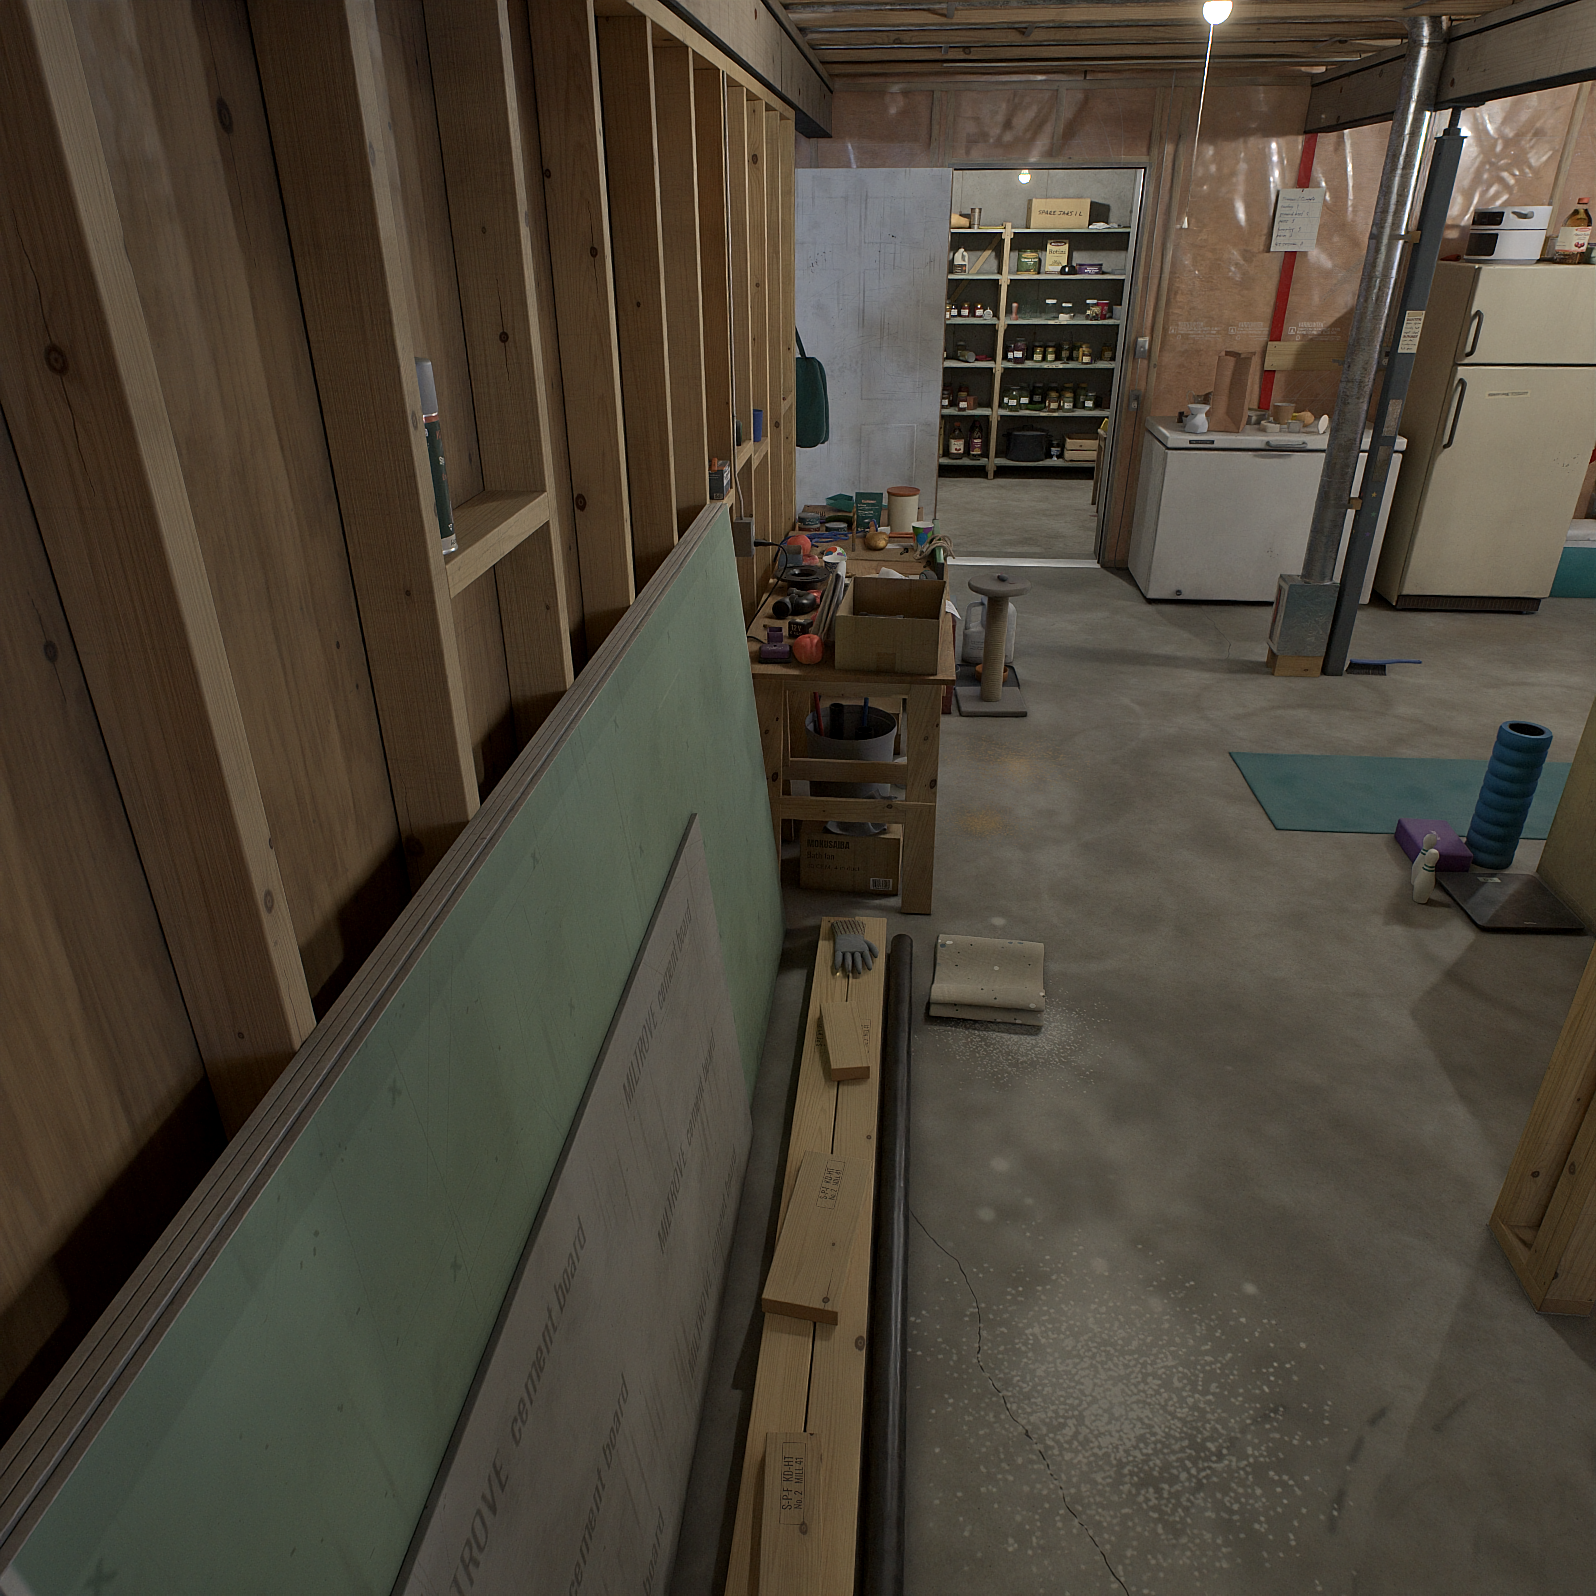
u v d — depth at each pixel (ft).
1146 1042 9.224
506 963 4.139
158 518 2.447
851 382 20.253
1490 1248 7.378
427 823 4.309
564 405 6.188
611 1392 4.876
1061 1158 8.095
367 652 4.012
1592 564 19.510
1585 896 10.743
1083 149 18.641
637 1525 5.116
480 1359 3.741
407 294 4.235
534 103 5.520
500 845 4.146
